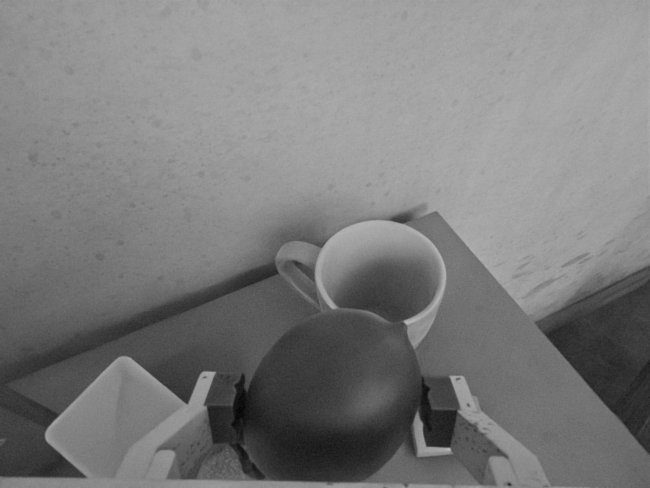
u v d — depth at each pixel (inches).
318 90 12.32
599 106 19.51
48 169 10.58
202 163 12.40
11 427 10.33
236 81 11.04
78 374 14.09
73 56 9.07
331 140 13.92
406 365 5.15
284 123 12.64
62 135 10.14
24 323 13.90
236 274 16.86
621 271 44.50
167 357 14.31
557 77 16.66
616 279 46.17
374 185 16.58
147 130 10.96
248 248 16.03
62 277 13.21
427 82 13.92
